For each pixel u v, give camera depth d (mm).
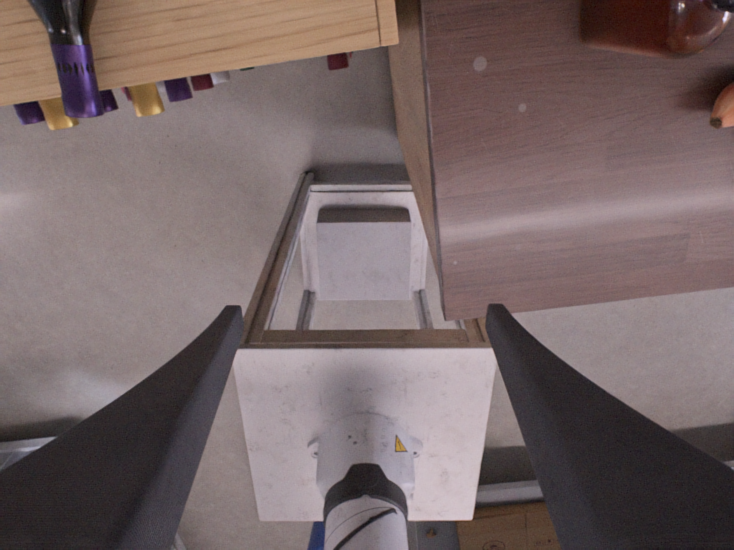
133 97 526
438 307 1743
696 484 66
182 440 79
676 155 546
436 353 704
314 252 1473
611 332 1797
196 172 1507
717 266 613
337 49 438
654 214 579
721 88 512
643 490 65
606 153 544
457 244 597
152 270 1669
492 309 114
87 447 73
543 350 97
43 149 1472
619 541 59
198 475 2158
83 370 1876
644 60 499
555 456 76
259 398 744
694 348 1833
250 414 759
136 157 1484
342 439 735
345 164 1496
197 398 86
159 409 81
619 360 1859
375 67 1365
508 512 1857
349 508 633
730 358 1856
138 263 1656
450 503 861
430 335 732
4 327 1780
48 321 1768
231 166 1498
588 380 88
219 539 2376
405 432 773
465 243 597
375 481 660
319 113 1424
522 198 569
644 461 69
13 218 1577
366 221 1325
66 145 1466
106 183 1523
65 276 1680
